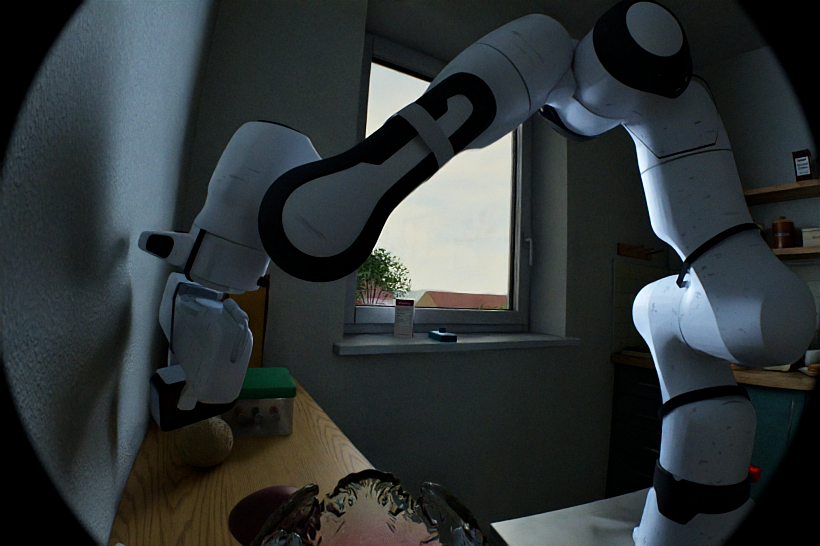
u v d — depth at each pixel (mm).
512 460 1395
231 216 354
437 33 1406
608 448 1702
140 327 457
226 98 964
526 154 1763
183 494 365
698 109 383
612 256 1764
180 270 896
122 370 365
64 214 193
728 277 347
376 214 302
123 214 330
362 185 298
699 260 376
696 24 1557
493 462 1349
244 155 350
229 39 969
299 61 1066
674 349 429
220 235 350
